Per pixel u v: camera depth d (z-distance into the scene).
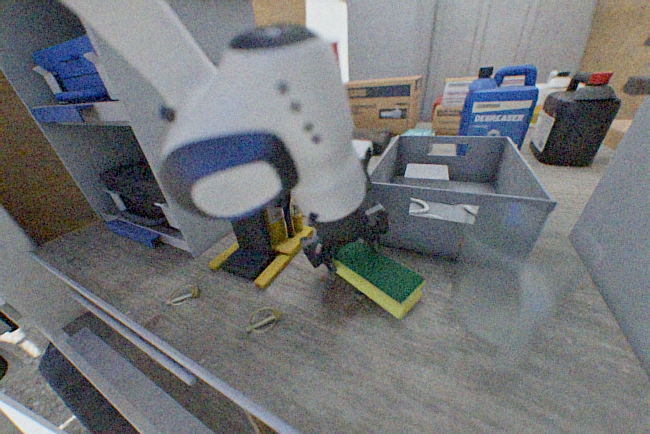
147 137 0.381
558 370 0.270
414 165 0.672
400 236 0.451
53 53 0.453
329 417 0.250
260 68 0.153
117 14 0.186
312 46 0.158
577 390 0.253
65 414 0.967
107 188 0.643
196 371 0.306
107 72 0.329
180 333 0.350
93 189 0.638
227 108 0.169
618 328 0.305
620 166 0.357
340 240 0.343
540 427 0.230
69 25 0.551
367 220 0.348
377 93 1.152
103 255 0.536
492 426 0.234
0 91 0.578
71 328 0.659
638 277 0.292
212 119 0.172
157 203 0.505
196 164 0.172
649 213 0.293
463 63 2.160
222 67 0.169
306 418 0.251
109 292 0.435
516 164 0.485
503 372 0.273
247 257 0.457
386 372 0.283
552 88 1.399
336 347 0.314
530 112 0.736
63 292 0.652
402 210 0.422
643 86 0.275
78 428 0.923
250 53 0.151
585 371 0.267
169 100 0.248
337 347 0.313
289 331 0.339
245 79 0.159
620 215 0.339
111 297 0.424
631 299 0.295
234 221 0.448
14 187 0.620
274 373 0.292
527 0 1.814
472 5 1.959
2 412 0.353
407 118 1.150
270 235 0.471
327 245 0.356
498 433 0.229
